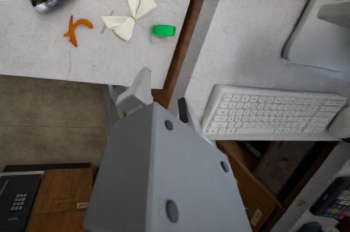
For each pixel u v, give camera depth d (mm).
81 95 1284
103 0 286
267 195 765
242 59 306
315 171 641
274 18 289
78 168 1465
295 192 689
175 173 68
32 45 288
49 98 1238
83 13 287
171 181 64
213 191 75
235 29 280
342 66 347
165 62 355
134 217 54
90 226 69
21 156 1367
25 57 293
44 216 1041
